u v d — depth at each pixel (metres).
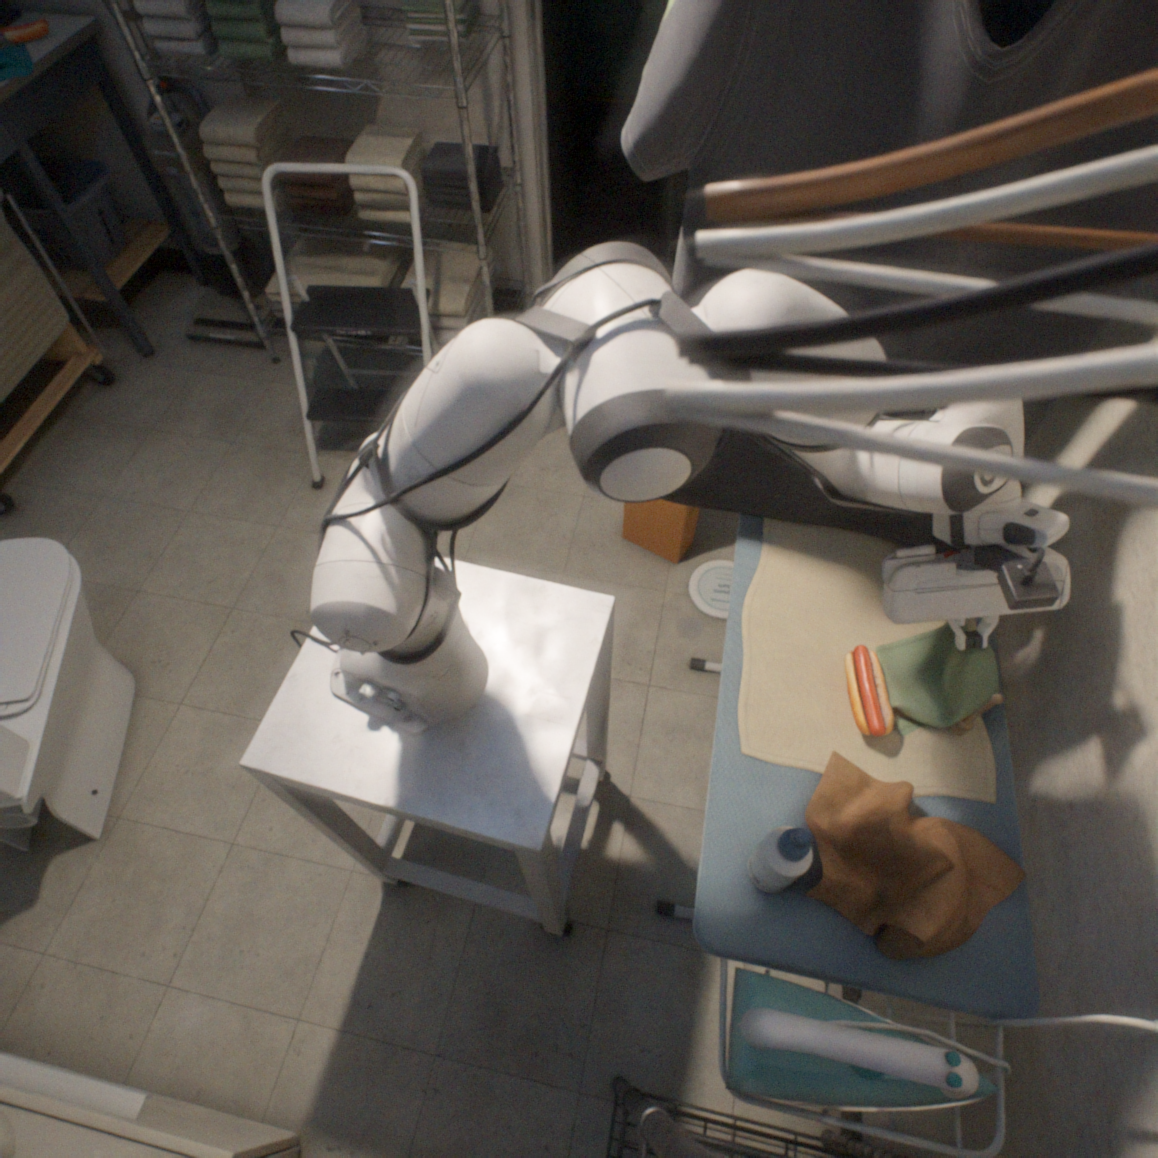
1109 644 0.850
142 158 2.527
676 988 1.561
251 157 2.065
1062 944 0.843
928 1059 0.656
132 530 2.265
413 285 2.035
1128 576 0.836
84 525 2.279
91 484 2.372
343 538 0.694
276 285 2.461
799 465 0.804
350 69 2.215
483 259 2.137
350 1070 1.489
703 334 0.266
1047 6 0.596
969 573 0.834
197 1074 1.488
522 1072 1.483
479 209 2.017
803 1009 0.735
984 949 0.813
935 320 0.245
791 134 0.686
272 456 2.429
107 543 2.239
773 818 0.895
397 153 2.021
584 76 3.726
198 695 1.954
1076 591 0.937
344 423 2.509
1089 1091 0.757
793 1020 0.679
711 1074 1.476
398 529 0.707
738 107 0.670
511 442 0.562
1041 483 0.240
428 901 1.663
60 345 2.491
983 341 0.817
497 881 1.685
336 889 1.680
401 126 2.327
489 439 0.554
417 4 1.853
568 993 1.559
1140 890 0.732
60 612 1.607
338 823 1.239
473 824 0.922
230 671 1.992
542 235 2.539
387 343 2.495
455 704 0.986
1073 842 0.855
